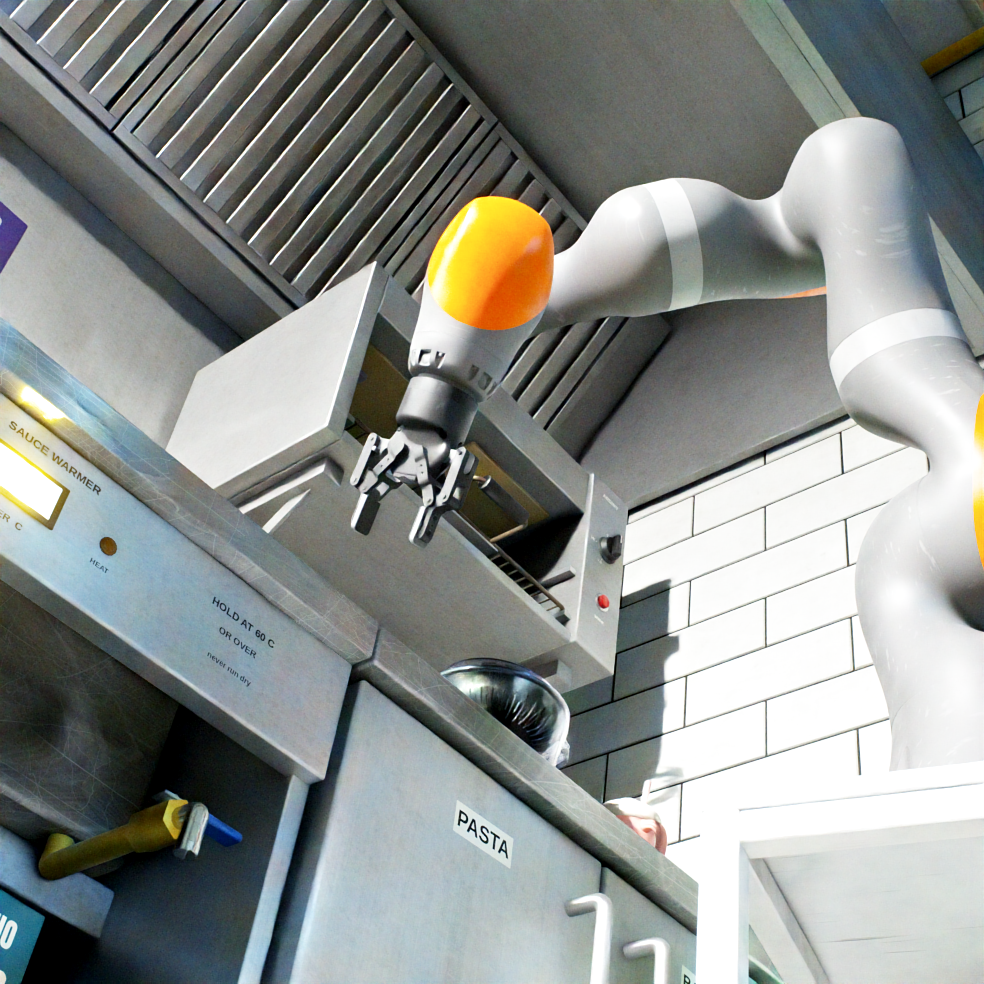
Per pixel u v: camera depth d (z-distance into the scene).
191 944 1.102
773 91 2.602
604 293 1.516
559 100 2.669
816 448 2.489
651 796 2.232
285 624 1.189
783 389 2.602
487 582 2.090
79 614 1.033
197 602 1.119
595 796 2.314
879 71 2.261
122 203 2.339
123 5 2.268
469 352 1.433
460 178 2.630
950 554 1.287
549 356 2.806
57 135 2.259
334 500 2.002
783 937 1.116
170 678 1.078
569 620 2.205
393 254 2.592
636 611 2.535
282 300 2.494
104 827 1.181
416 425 1.447
